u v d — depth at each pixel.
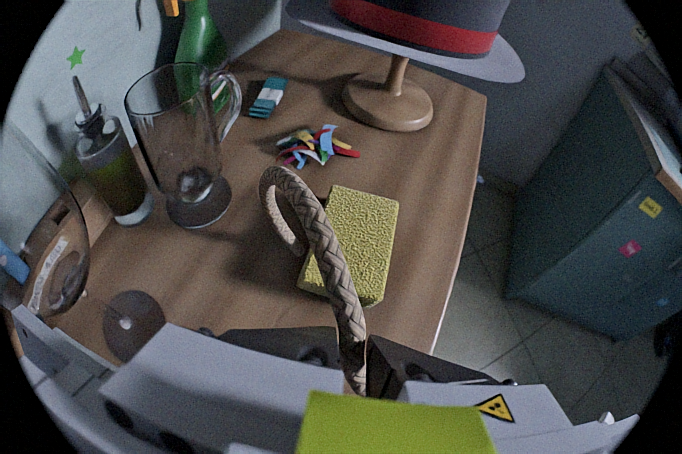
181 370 0.052
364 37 0.270
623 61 0.742
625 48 0.695
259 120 0.382
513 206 1.514
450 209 0.345
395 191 0.347
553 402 0.059
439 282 0.295
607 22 0.670
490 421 0.053
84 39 0.184
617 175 0.669
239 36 0.435
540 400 0.060
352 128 0.394
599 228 0.712
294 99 0.413
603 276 0.831
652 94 0.728
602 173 0.760
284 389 0.056
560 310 1.076
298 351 0.080
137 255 0.265
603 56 0.789
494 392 0.064
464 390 0.065
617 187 0.658
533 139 1.256
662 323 1.215
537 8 0.808
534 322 1.174
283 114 0.393
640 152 0.561
